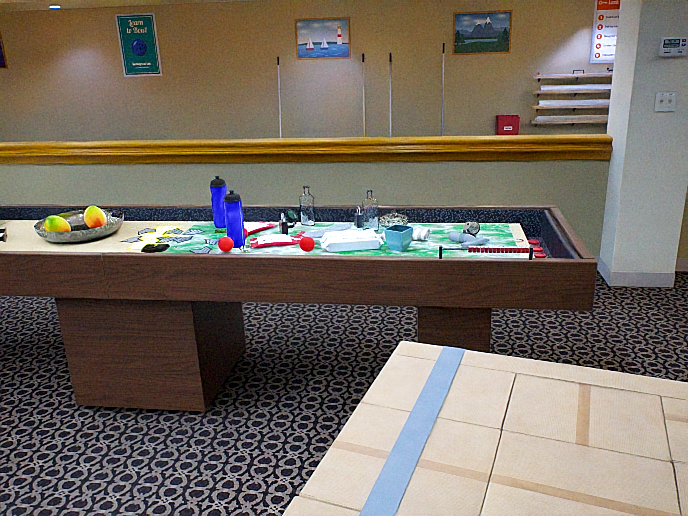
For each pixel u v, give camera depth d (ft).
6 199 15.125
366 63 30.740
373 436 3.359
